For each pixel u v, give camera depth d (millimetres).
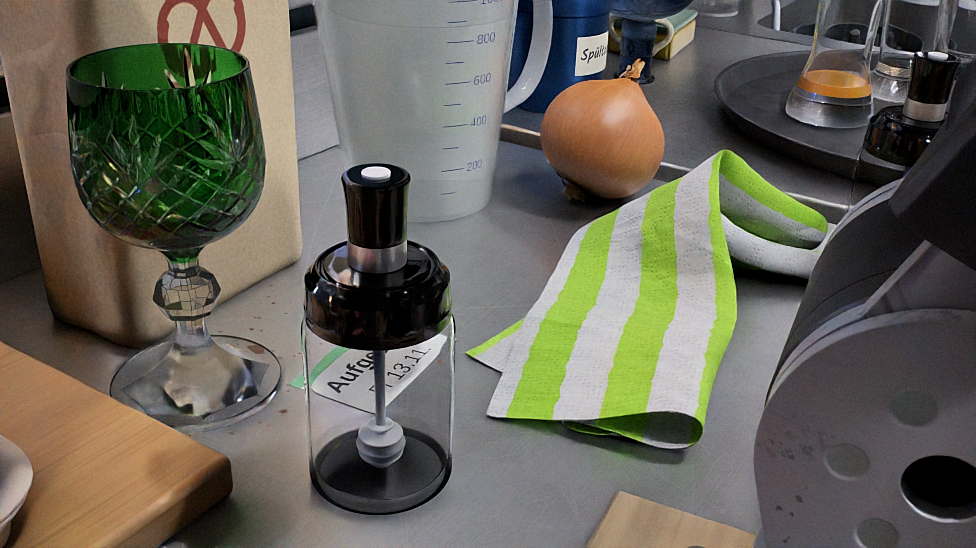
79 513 317
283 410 402
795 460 153
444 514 350
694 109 794
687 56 947
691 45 987
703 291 480
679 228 494
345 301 311
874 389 142
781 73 893
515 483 367
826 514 154
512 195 618
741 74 858
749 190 519
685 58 940
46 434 354
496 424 400
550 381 416
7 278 491
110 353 436
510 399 411
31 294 481
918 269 137
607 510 337
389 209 310
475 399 415
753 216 527
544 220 585
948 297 137
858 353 141
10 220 483
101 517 316
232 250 476
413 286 315
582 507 356
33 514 316
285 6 462
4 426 357
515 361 435
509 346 452
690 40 986
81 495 325
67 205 422
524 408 404
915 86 489
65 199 421
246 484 361
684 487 369
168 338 449
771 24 1159
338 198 603
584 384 410
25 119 411
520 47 757
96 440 352
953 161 122
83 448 347
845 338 141
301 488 360
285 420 397
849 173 664
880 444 145
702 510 357
